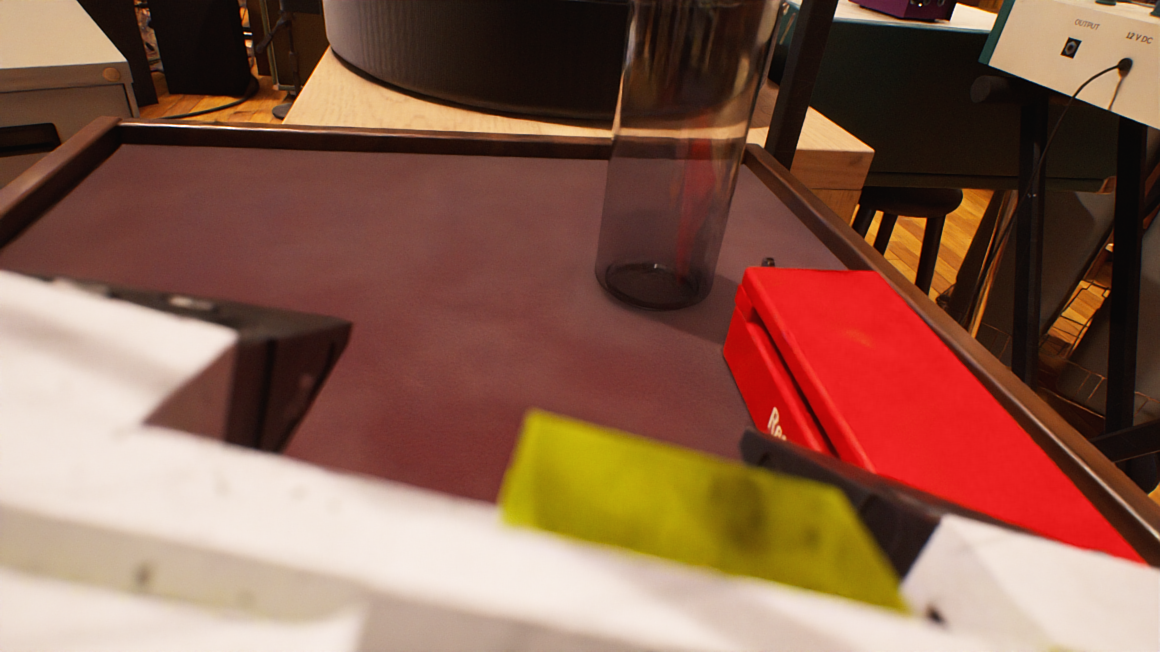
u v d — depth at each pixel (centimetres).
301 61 289.0
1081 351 145.0
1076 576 8.2
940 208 131.4
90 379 5.7
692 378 30.3
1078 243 137.9
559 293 35.3
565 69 62.8
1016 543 8.5
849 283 28.9
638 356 31.3
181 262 34.0
